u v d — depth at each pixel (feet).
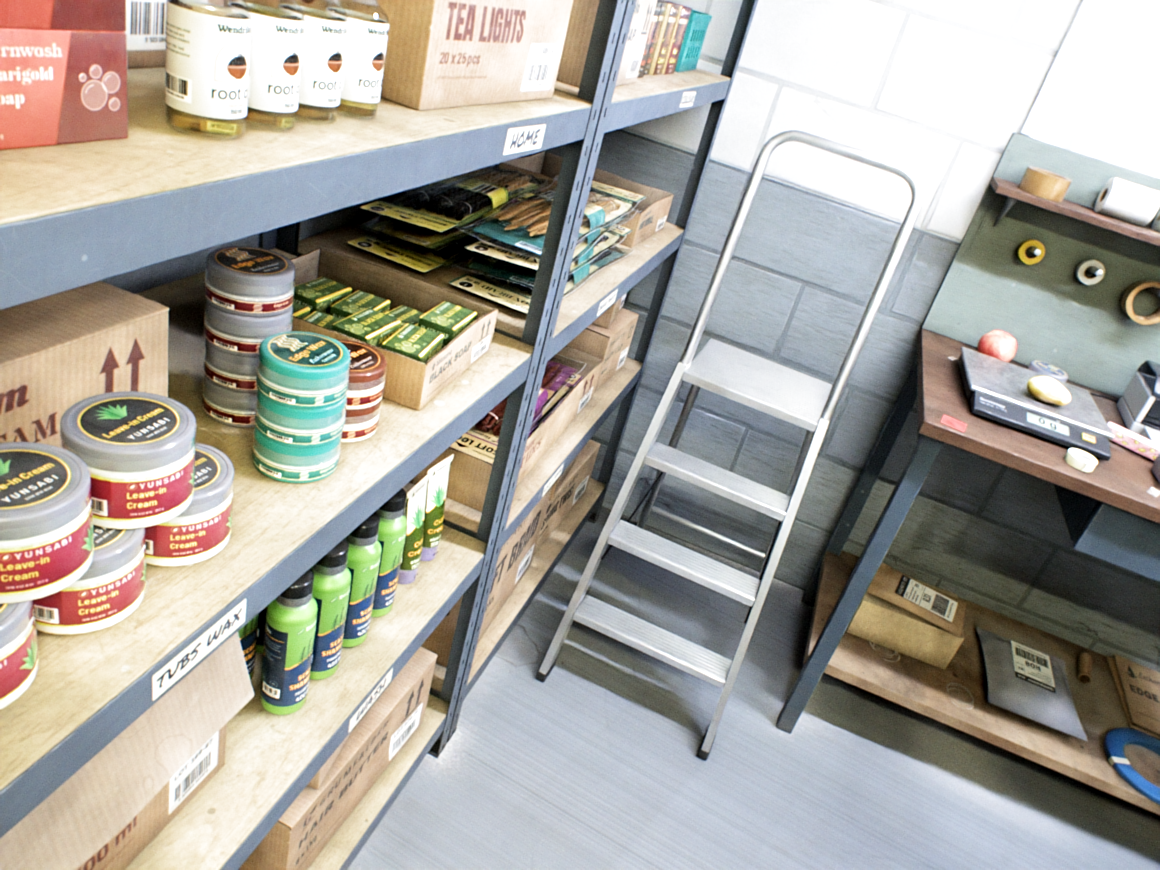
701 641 7.584
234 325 2.958
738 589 6.206
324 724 3.721
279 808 3.410
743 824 6.027
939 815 6.552
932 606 7.008
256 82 2.051
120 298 2.644
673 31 5.493
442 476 4.639
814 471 8.078
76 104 1.673
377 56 2.397
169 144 1.851
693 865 5.647
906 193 6.849
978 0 6.173
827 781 6.562
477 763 5.902
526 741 6.168
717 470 6.313
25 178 1.494
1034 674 6.976
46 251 1.422
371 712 4.764
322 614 3.707
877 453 7.594
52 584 1.971
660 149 7.316
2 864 2.269
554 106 3.499
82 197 1.486
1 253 1.345
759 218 7.289
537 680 6.698
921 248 6.984
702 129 7.140
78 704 2.040
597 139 4.002
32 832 2.340
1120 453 5.815
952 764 7.060
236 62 1.897
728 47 6.631
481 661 6.140
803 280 7.390
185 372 3.402
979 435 5.429
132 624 2.282
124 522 2.213
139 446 2.146
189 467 2.297
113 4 1.658
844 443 7.874
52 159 1.604
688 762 6.379
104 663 2.156
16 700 2.007
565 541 7.615
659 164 7.370
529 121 3.167
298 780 3.494
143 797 2.695
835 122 6.799
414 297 4.263
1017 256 6.709
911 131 6.656
